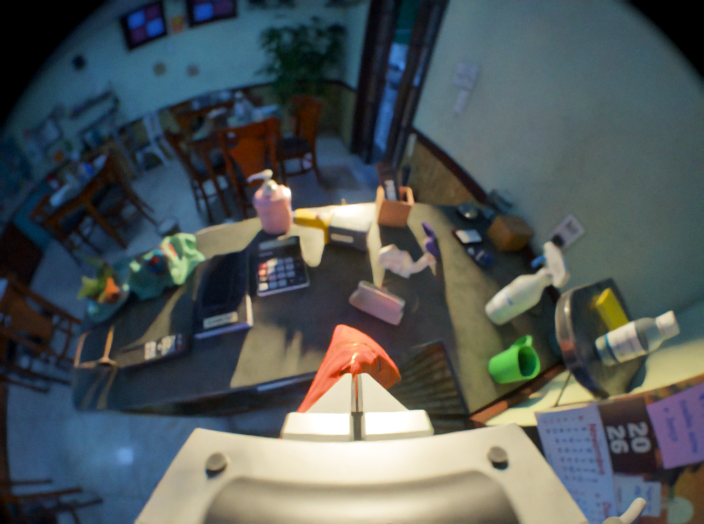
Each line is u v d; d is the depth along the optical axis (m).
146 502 0.642
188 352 0.356
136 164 1.656
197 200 1.499
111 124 0.972
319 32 1.039
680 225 0.155
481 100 0.557
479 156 0.713
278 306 0.432
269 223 0.470
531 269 0.626
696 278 0.144
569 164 0.391
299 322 0.425
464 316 0.492
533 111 0.402
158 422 0.883
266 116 1.099
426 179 1.122
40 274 0.917
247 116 1.100
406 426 0.064
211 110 1.452
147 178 1.813
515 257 0.633
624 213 0.294
